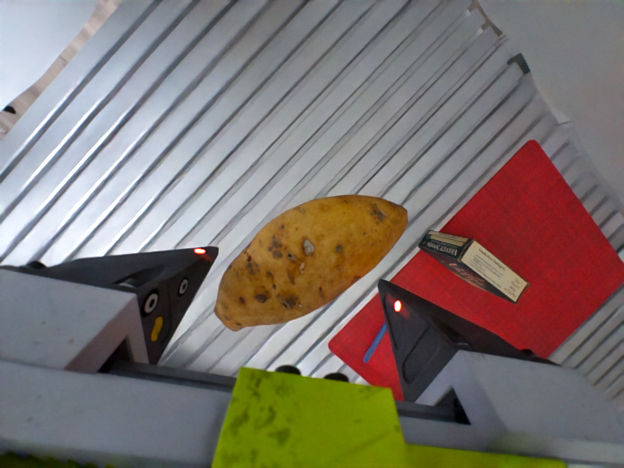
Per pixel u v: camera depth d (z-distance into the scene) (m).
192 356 0.369
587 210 0.386
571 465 0.057
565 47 0.295
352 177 0.341
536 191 0.370
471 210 0.364
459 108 0.342
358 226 0.099
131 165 0.311
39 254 0.322
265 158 0.337
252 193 0.331
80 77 0.291
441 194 0.358
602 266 0.403
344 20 0.310
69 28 0.273
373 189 0.346
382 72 0.325
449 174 0.354
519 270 0.387
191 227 0.329
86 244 0.330
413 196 0.354
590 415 0.058
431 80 0.344
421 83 0.331
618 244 0.401
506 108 0.348
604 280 0.407
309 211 0.103
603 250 0.398
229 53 0.303
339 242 0.096
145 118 0.304
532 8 0.288
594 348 0.435
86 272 0.068
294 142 0.326
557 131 0.361
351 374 0.386
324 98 0.323
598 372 0.438
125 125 0.303
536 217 0.377
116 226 0.320
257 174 0.328
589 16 0.261
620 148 0.333
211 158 0.319
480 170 0.358
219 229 0.333
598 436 0.054
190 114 0.309
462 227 0.367
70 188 0.307
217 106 0.311
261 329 0.360
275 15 0.302
